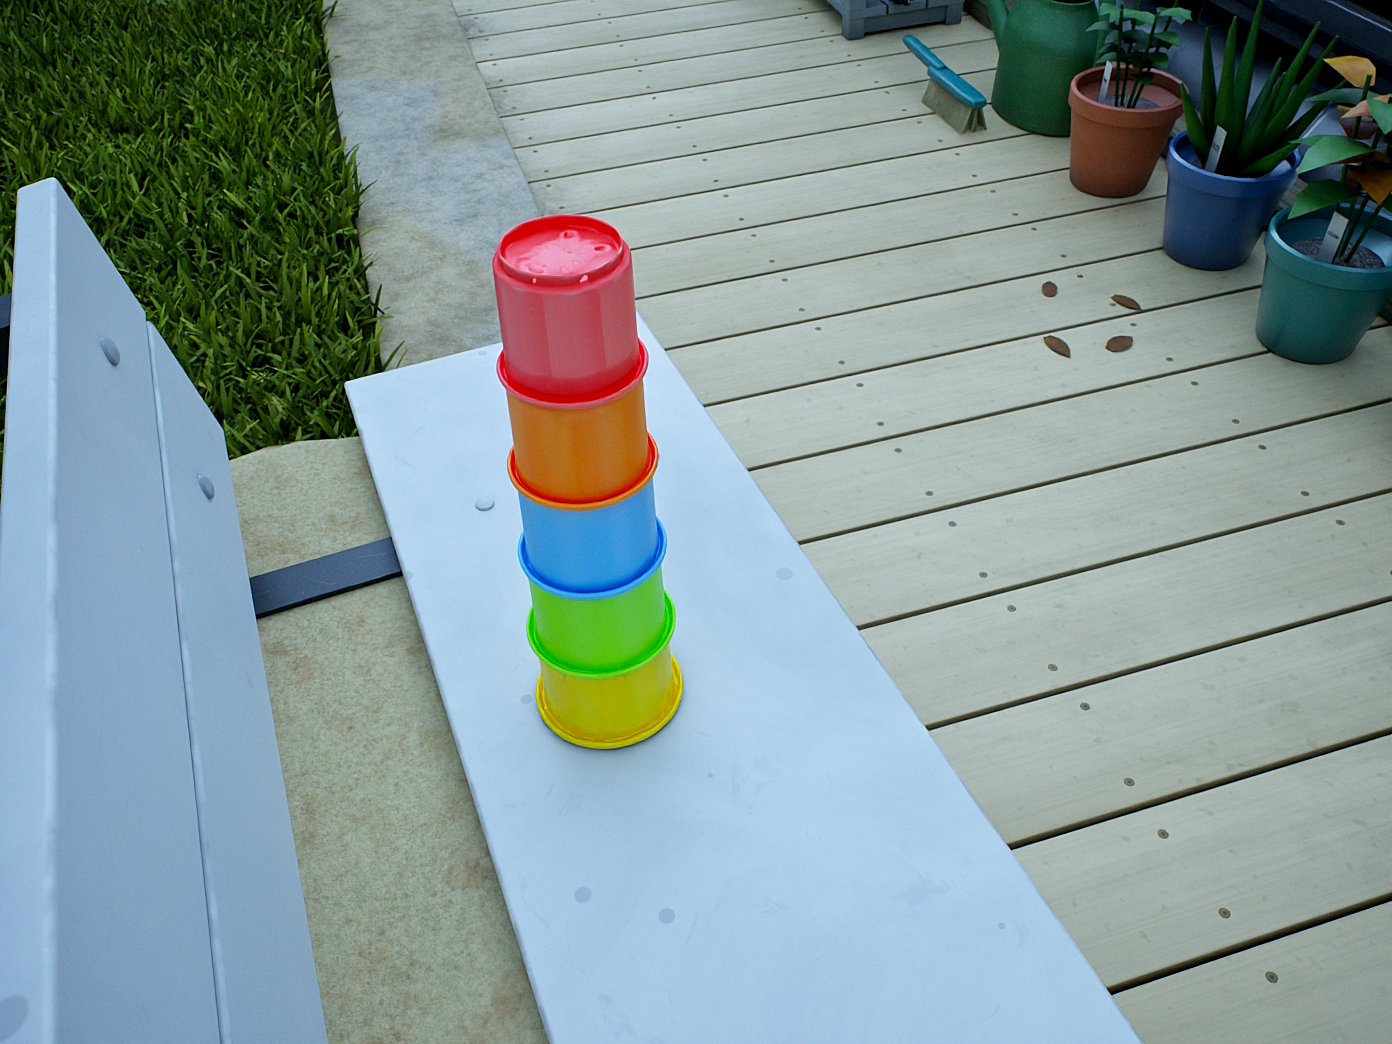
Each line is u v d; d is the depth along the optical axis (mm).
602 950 652
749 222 1757
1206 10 2698
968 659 1116
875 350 1499
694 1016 623
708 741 755
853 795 721
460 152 1879
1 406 1300
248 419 1259
